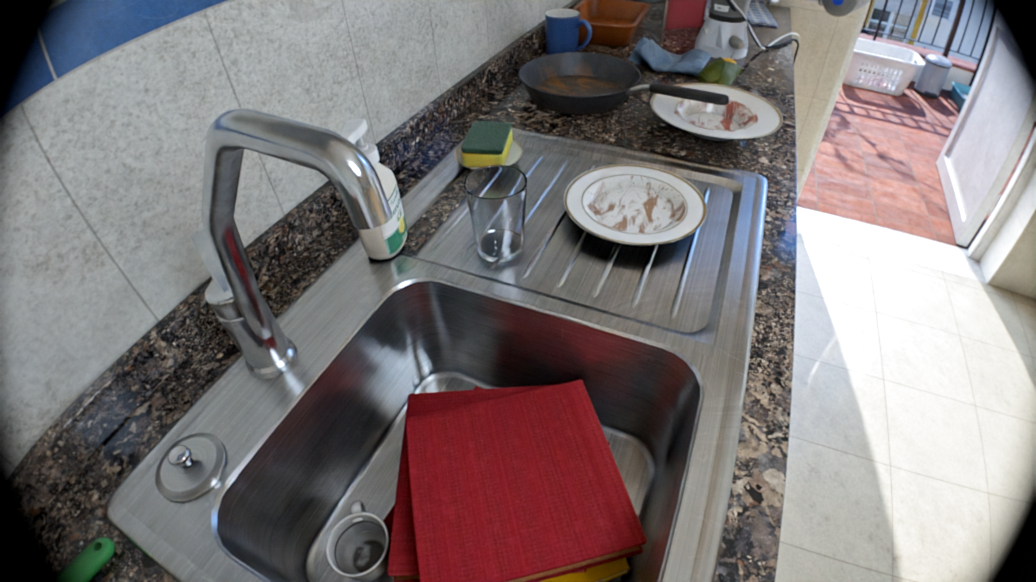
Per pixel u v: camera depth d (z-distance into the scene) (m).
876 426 1.371
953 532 1.118
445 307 0.602
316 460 0.502
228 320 0.420
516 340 0.585
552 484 0.468
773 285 0.555
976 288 1.772
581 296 0.556
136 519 0.369
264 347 0.454
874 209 2.167
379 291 0.563
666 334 0.504
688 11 1.250
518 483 0.470
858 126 2.796
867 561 1.099
